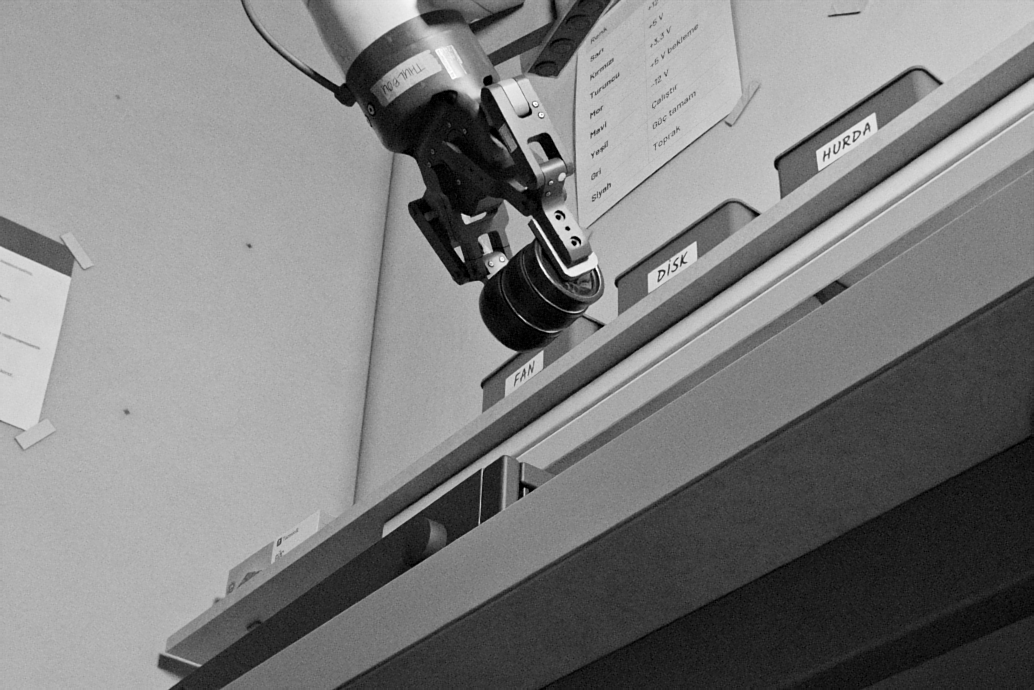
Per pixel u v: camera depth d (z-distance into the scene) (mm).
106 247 2161
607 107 2102
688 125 1916
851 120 1254
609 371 1388
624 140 2029
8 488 1893
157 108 2344
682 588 492
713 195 1817
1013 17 1515
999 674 535
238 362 2218
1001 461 423
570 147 2148
